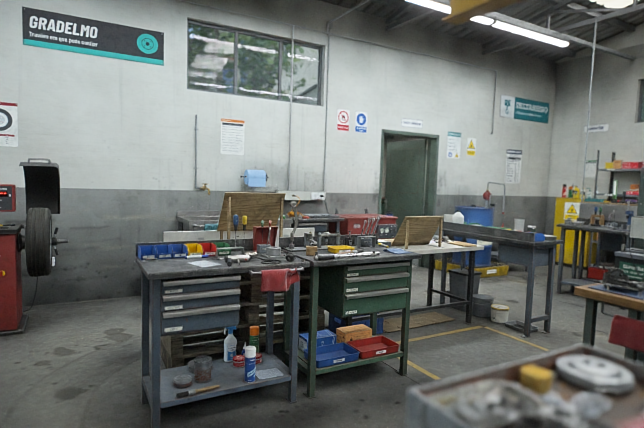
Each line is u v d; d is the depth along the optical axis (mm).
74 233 4588
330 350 3053
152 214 4950
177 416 2503
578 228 5419
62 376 2947
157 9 4798
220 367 2761
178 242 2721
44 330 3787
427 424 906
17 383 2830
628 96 7202
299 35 5643
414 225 3991
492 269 6605
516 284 6164
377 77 6287
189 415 2517
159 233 5004
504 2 1407
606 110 7499
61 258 4549
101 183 4672
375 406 2686
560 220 7753
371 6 6094
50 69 4366
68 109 4469
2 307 3630
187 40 5054
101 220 4702
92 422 2415
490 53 7362
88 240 4657
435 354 3536
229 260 2423
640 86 7120
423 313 4607
